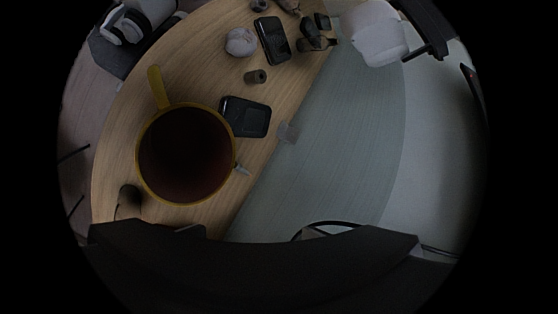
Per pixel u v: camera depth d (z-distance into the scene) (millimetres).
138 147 57
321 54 343
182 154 157
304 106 330
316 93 328
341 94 285
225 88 186
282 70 256
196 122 160
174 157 149
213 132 136
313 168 250
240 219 282
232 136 111
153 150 123
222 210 254
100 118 307
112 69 228
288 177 270
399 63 215
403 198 136
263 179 299
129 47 253
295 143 297
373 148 201
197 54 135
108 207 76
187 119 149
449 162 89
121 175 98
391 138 186
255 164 286
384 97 219
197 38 123
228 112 189
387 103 211
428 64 148
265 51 205
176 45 108
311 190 233
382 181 170
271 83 248
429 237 72
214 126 123
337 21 495
